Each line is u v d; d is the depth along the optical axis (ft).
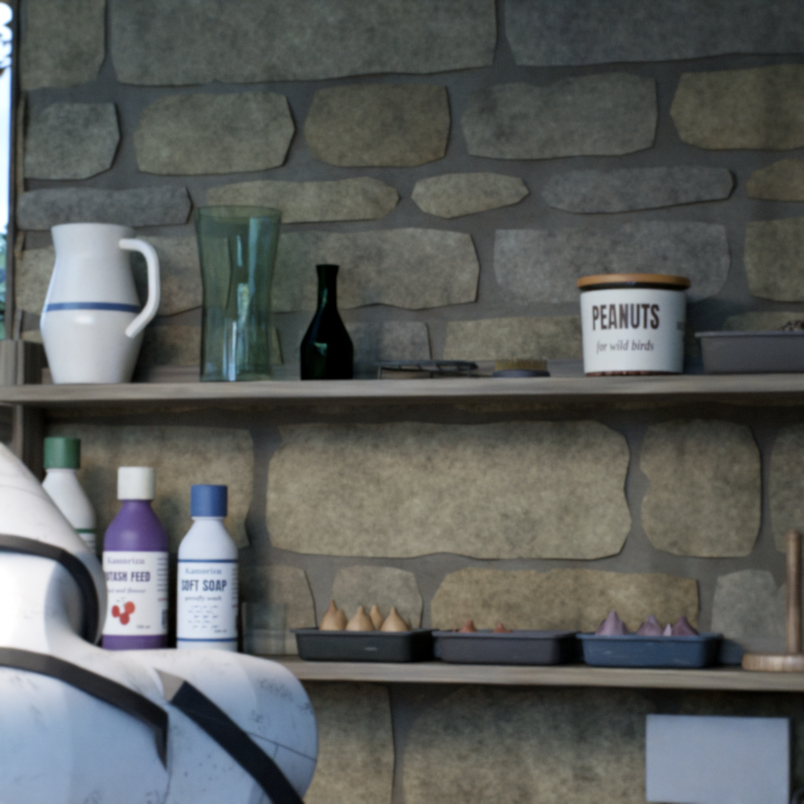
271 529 9.219
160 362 9.360
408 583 9.051
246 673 4.465
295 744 4.471
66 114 9.561
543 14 8.993
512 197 9.014
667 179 8.830
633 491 8.834
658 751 8.435
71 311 8.948
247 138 9.323
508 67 9.066
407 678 8.452
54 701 4.159
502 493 8.944
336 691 9.108
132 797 4.229
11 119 9.611
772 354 8.188
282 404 9.073
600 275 8.377
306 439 9.196
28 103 9.636
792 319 8.684
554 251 8.947
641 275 8.329
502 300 9.021
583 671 8.272
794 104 8.700
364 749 9.047
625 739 8.761
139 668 4.334
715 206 8.808
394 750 9.032
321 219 9.218
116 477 9.401
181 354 9.340
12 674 4.181
